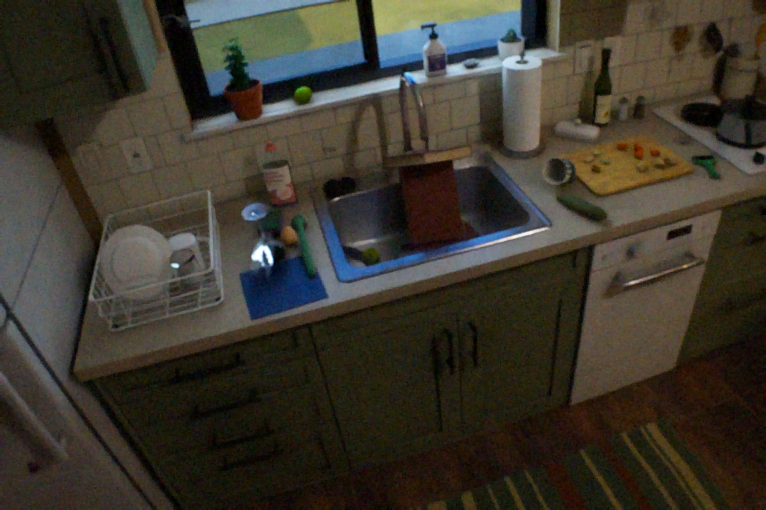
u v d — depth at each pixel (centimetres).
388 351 160.7
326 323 148.5
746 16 193.6
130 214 177.2
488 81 183.5
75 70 119.8
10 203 124.3
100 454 137.9
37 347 120.7
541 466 192.6
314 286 144.3
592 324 175.5
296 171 184.3
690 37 193.0
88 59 119.3
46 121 154.3
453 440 205.5
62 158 161.7
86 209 172.9
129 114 159.4
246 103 164.2
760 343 221.1
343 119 178.2
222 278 151.6
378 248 184.9
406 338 158.4
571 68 188.4
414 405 178.2
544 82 188.9
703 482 178.0
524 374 184.2
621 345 186.7
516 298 160.9
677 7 184.7
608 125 194.1
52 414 124.7
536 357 180.7
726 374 212.0
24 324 117.6
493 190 179.7
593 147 180.4
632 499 178.2
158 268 142.9
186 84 167.0
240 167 178.3
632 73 195.7
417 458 202.7
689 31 191.4
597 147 180.2
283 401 160.4
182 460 164.4
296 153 180.7
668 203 154.4
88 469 138.3
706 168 165.0
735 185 157.4
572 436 201.3
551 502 181.9
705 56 199.3
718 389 207.2
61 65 118.3
